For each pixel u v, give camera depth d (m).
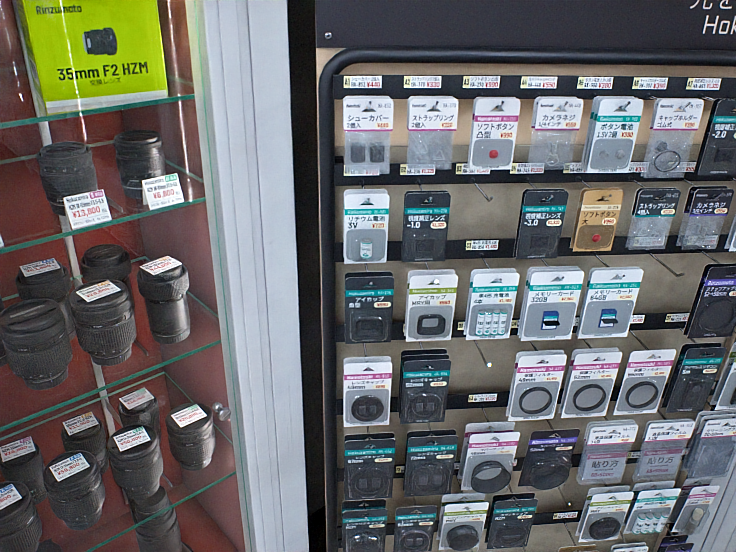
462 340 1.095
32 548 0.973
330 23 0.832
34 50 0.728
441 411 1.013
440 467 1.055
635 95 0.882
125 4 0.757
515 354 1.120
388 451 1.037
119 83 0.791
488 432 1.076
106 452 1.138
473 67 0.883
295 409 1.116
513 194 0.975
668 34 0.878
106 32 0.759
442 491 1.100
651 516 1.166
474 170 0.913
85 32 0.748
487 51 0.841
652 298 1.091
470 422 1.186
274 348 1.027
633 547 1.216
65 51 0.745
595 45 0.877
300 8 1.349
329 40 0.842
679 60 0.868
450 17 0.842
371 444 1.025
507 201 0.980
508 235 1.008
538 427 1.208
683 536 1.247
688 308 1.109
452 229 0.994
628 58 0.860
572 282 0.915
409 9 0.833
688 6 0.862
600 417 1.211
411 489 1.090
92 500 1.003
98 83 0.778
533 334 0.954
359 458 1.039
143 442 1.051
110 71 0.780
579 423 1.213
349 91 0.844
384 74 0.877
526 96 0.869
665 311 1.107
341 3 0.822
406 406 1.000
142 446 1.049
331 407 1.097
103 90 0.785
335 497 1.203
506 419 1.190
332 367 1.058
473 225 0.994
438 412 1.002
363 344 1.012
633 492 1.171
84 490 0.984
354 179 0.903
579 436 1.229
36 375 0.868
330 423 1.114
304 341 1.735
